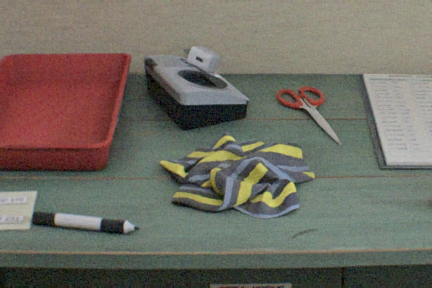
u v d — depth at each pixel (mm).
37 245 959
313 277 1048
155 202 1058
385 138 1215
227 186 1039
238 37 1407
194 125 1233
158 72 1263
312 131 1248
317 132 1246
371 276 1056
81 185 1083
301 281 1049
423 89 1370
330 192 1100
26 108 1267
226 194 1036
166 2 1369
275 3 1388
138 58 1404
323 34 1419
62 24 1365
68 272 1012
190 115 1222
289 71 1442
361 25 1419
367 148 1210
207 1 1375
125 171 1121
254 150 1179
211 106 1233
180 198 1053
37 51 1380
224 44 1410
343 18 1411
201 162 1108
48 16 1357
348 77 1426
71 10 1357
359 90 1382
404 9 1415
